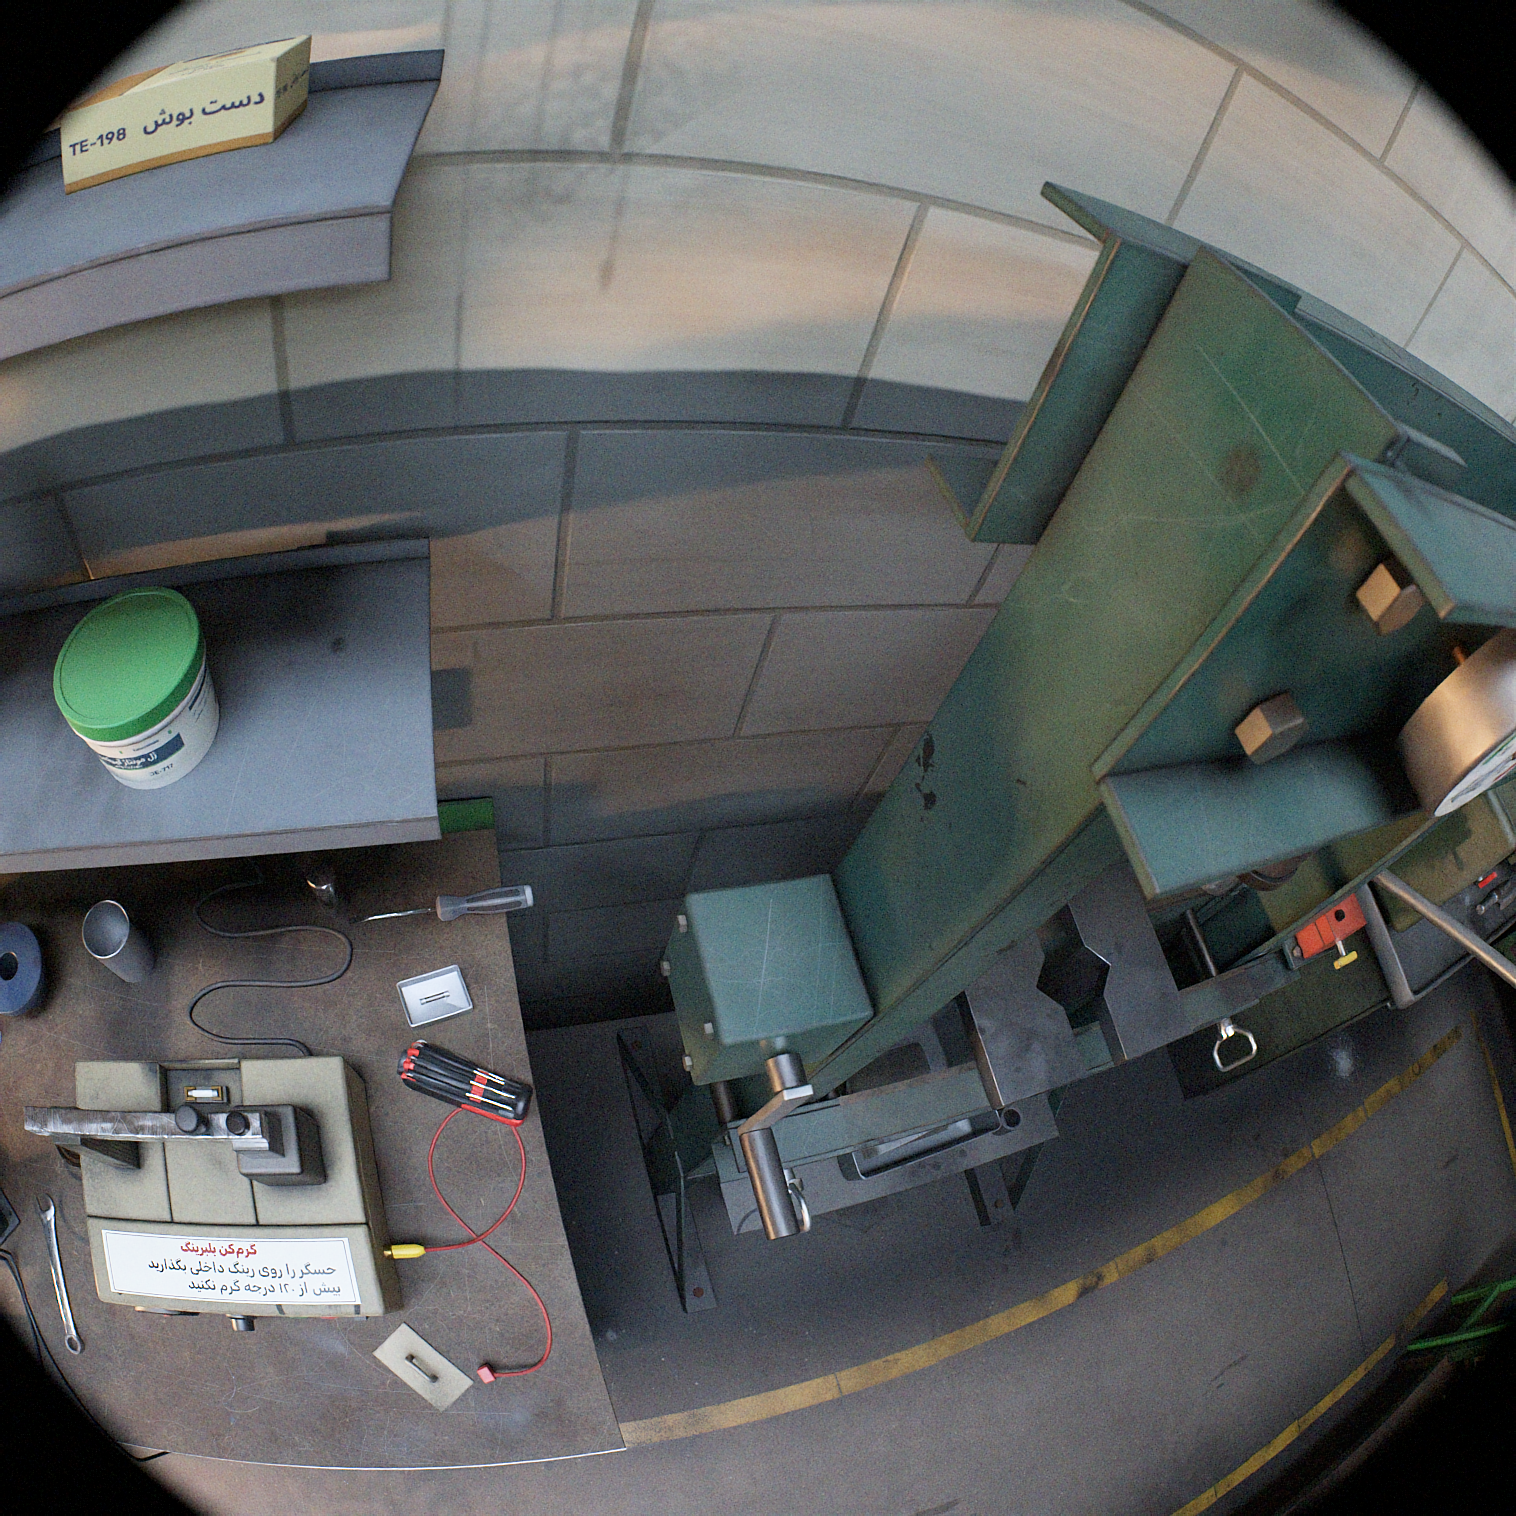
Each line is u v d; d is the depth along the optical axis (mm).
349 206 184
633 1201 1507
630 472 601
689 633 771
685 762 951
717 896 528
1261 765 286
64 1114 430
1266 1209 1712
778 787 1051
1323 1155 1826
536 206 406
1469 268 518
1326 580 197
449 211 391
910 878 459
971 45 359
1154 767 270
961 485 335
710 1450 1223
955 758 406
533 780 903
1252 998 926
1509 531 194
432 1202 697
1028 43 358
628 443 578
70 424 392
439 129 344
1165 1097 1862
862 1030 534
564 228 424
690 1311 1357
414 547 553
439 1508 1015
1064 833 330
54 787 396
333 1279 541
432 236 401
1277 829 269
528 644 726
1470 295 550
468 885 896
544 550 641
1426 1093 2003
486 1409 586
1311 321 249
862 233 473
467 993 814
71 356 354
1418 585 144
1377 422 169
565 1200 1477
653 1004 1682
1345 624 222
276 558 517
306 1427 516
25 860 375
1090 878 388
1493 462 348
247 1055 723
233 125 204
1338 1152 1838
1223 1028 1015
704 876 1215
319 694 483
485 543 618
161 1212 518
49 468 408
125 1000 705
